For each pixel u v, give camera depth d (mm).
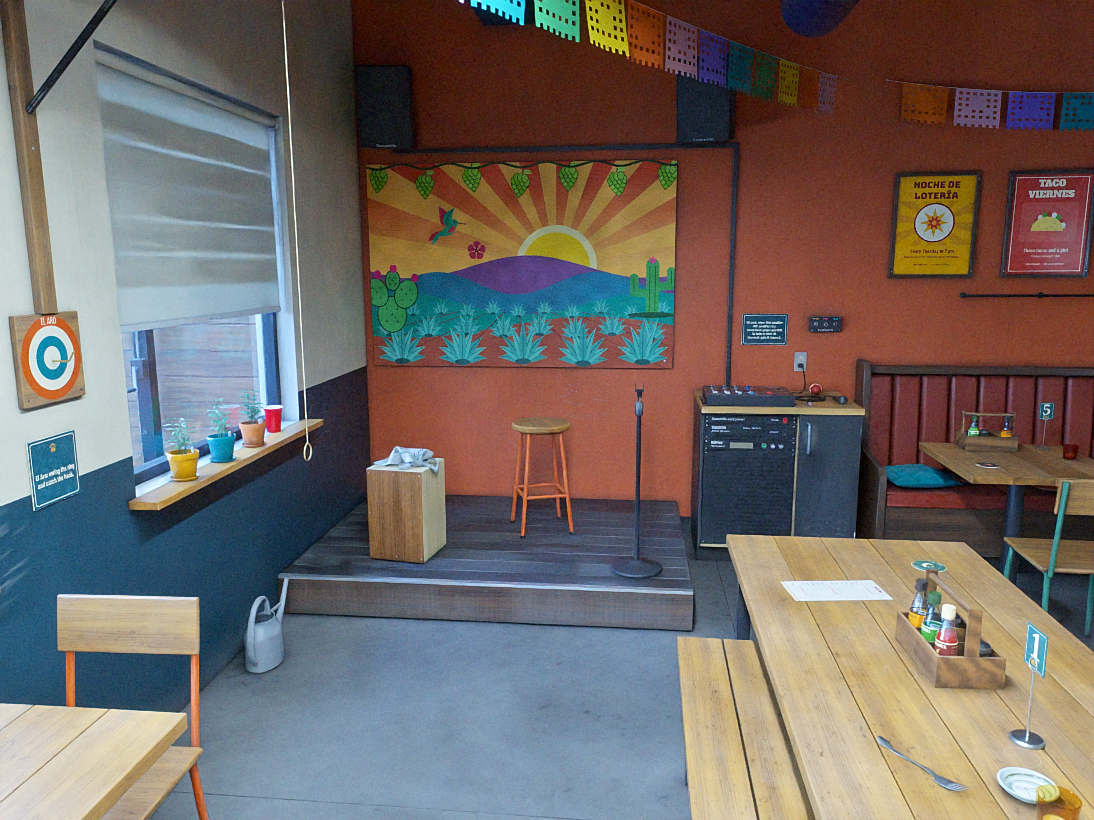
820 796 1478
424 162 5007
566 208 4942
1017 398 4777
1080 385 4734
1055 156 4619
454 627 3863
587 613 3840
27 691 2351
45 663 2420
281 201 4031
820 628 2151
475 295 5094
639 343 5033
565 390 5154
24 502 2326
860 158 4732
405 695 3260
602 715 3111
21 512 2315
